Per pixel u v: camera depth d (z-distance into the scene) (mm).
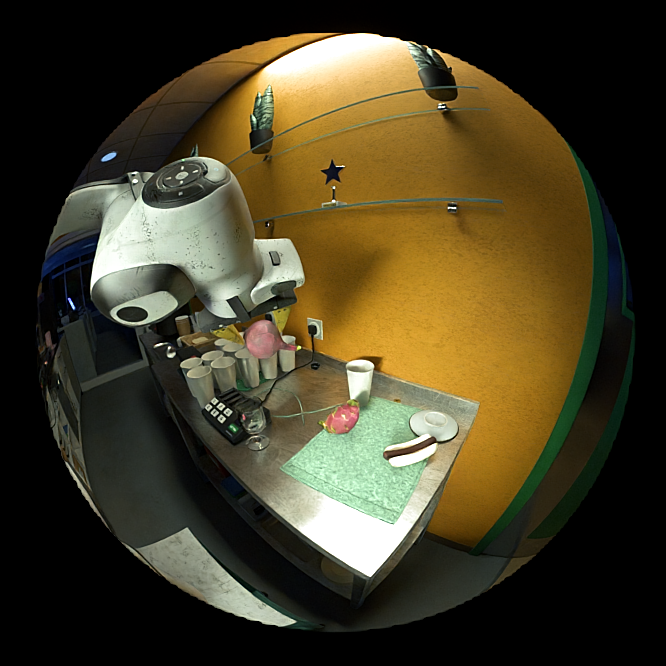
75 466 834
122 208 172
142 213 137
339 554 368
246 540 1072
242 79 976
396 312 866
